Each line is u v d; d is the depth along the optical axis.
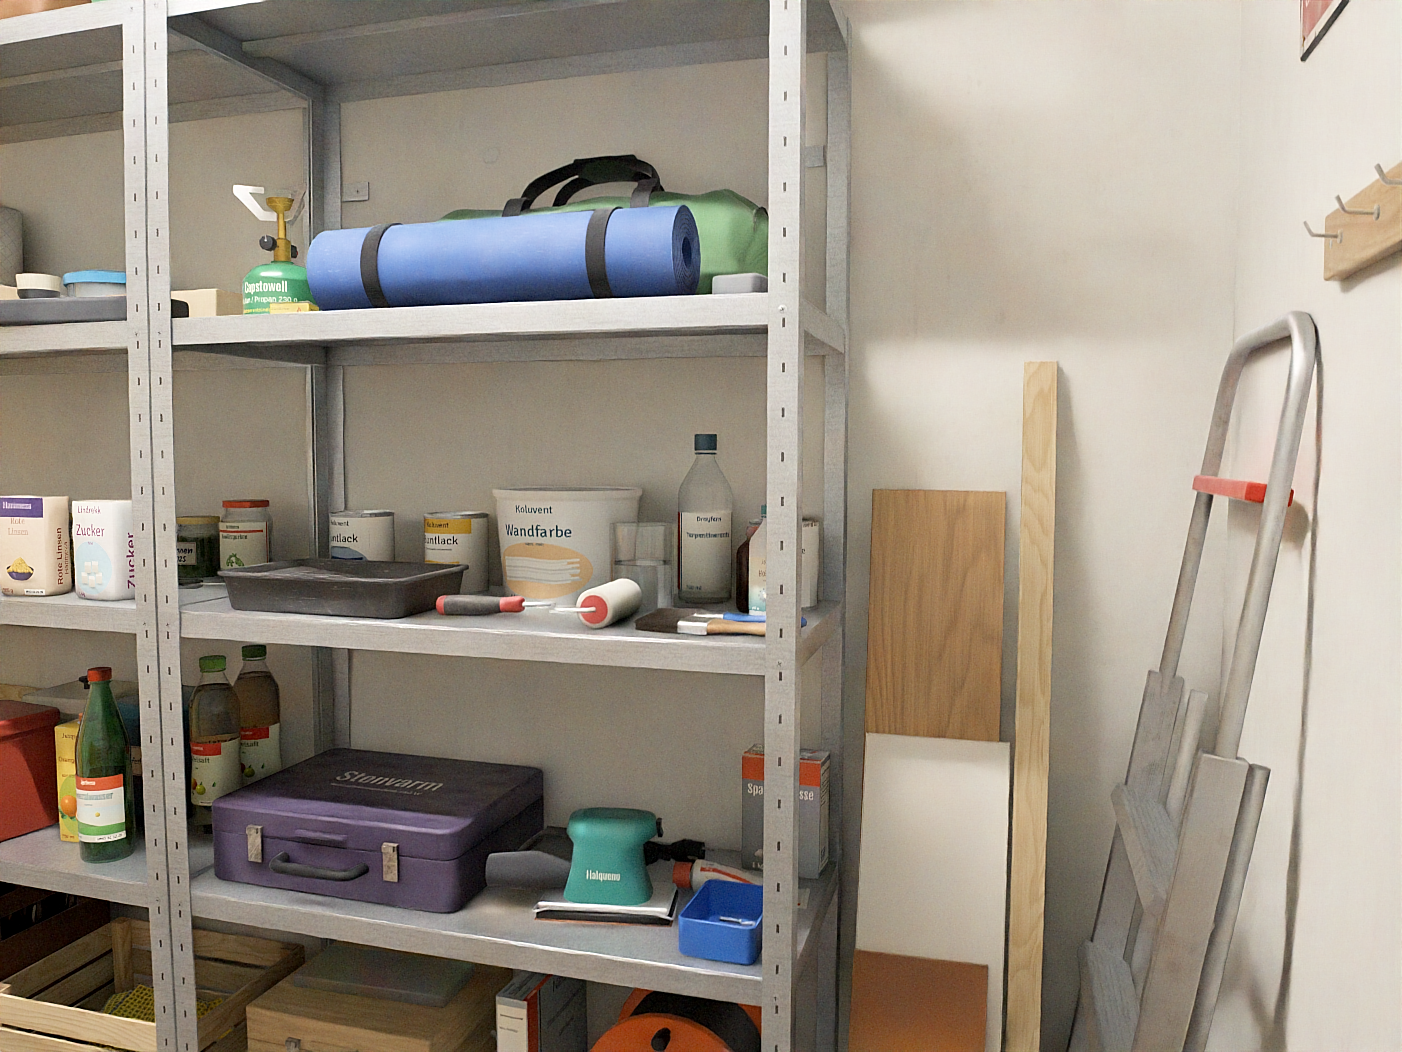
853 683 1.593
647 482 1.663
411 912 1.417
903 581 1.533
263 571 1.534
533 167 1.682
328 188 1.778
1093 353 1.468
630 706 1.696
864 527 1.573
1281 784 1.116
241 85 1.761
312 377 1.777
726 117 1.590
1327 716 0.964
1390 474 0.819
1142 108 1.429
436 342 1.724
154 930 1.493
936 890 1.448
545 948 1.324
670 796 1.687
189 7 1.380
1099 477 1.477
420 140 1.734
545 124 1.671
